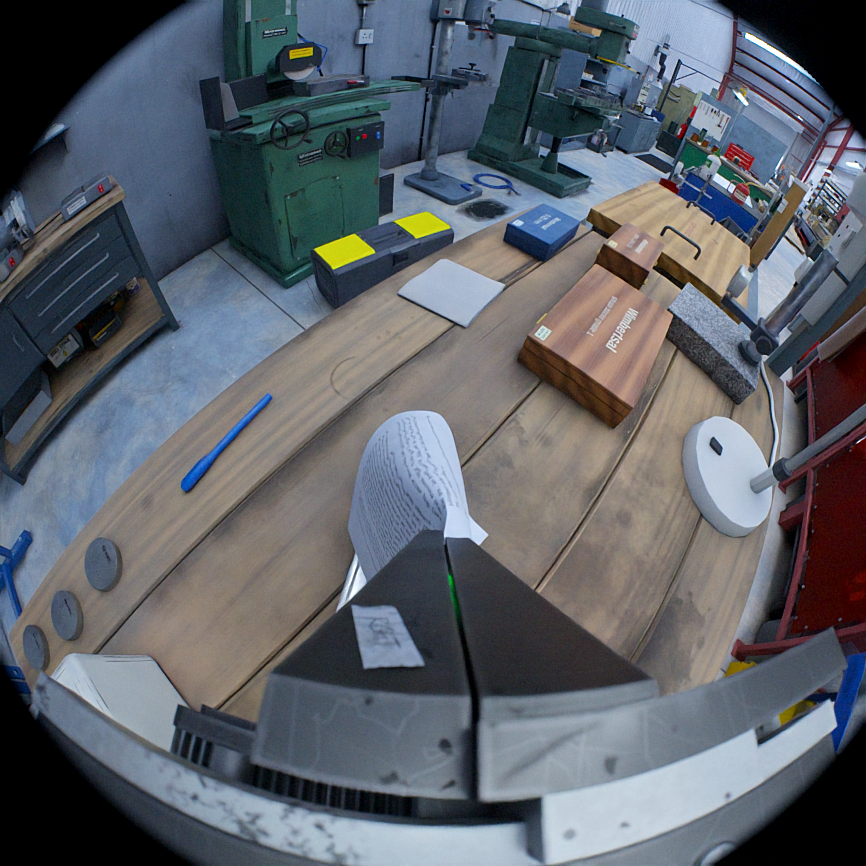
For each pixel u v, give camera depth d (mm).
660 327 466
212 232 1784
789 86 5549
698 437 409
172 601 265
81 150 685
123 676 163
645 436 428
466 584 63
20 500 897
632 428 431
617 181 3268
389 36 1454
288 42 909
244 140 1000
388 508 191
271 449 360
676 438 434
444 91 1734
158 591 265
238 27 689
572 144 3573
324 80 1083
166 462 332
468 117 2665
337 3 1005
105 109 632
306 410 387
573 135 2227
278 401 388
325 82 1065
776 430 470
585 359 408
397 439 233
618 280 507
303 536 323
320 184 1387
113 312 1281
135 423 1230
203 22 626
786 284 3078
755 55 5275
